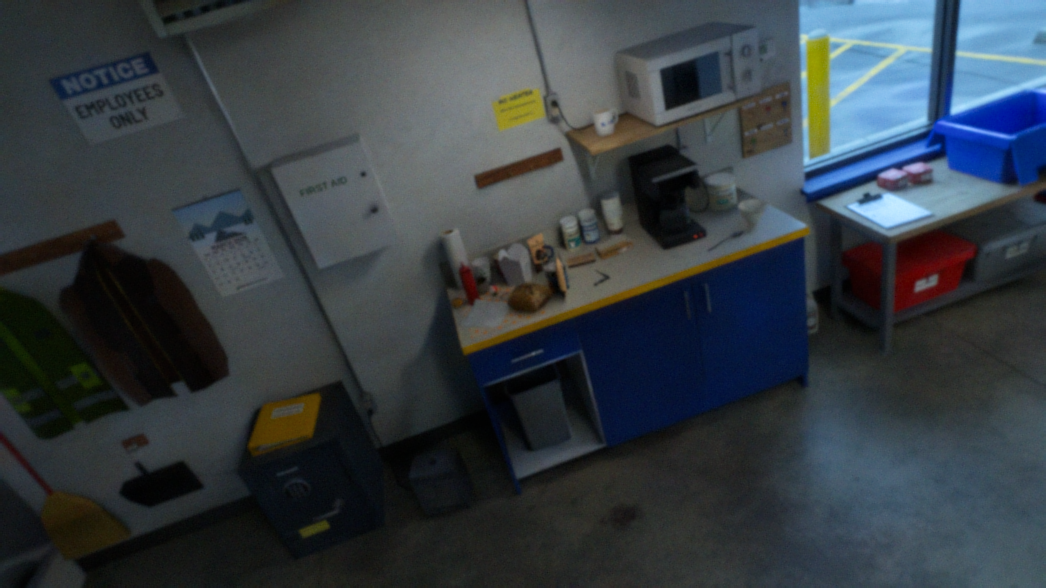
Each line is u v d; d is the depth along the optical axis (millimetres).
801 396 2928
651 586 2299
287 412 2792
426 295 2907
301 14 2294
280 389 2939
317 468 2647
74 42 2171
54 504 2837
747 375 2821
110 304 2474
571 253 2830
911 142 3281
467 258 2747
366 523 2842
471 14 2429
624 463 2842
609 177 2868
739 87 2425
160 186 2434
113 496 2976
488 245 2872
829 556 2231
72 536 2930
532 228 2887
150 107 2304
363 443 2991
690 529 2463
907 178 2991
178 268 2586
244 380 2875
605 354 2578
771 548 2311
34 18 2117
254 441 2641
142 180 2410
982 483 2331
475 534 2705
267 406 2853
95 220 2432
